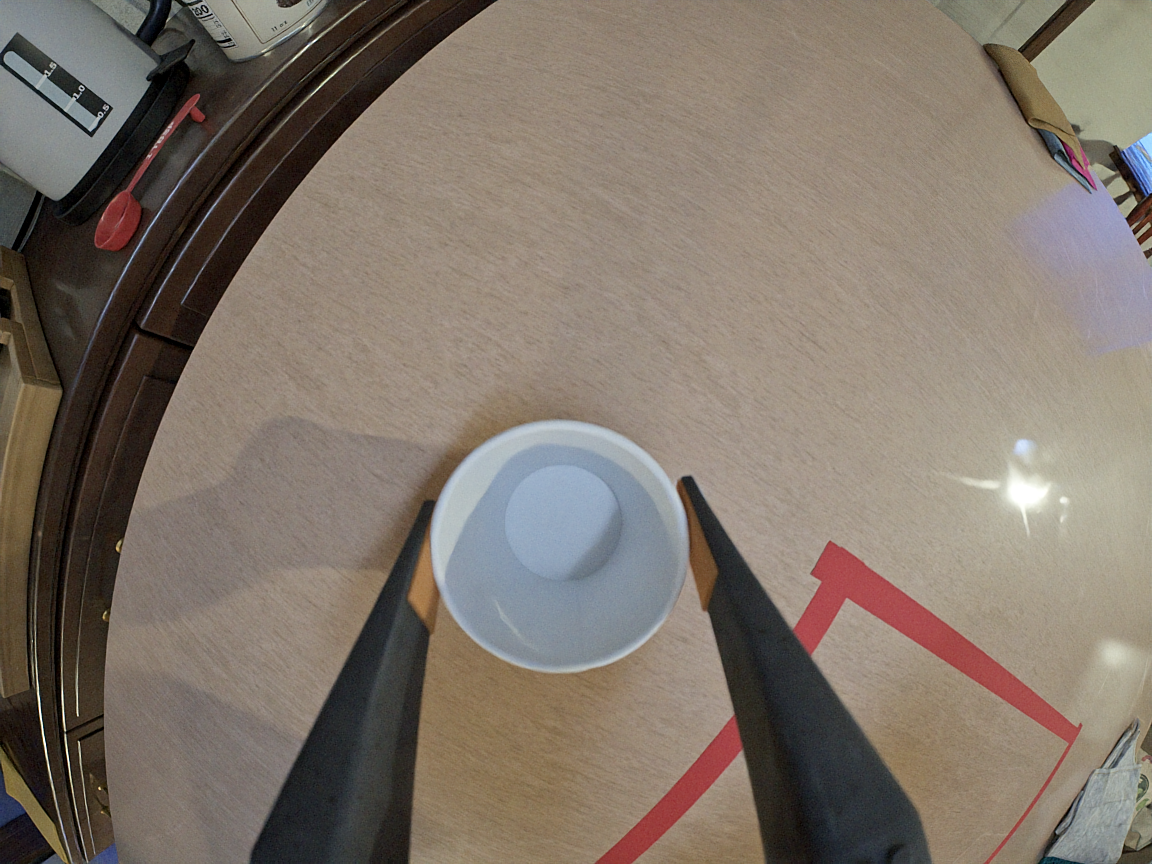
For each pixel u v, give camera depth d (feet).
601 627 0.381
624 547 0.492
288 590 0.535
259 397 0.555
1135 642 0.495
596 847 0.505
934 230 0.574
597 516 0.522
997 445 0.547
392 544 0.540
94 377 0.594
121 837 0.461
